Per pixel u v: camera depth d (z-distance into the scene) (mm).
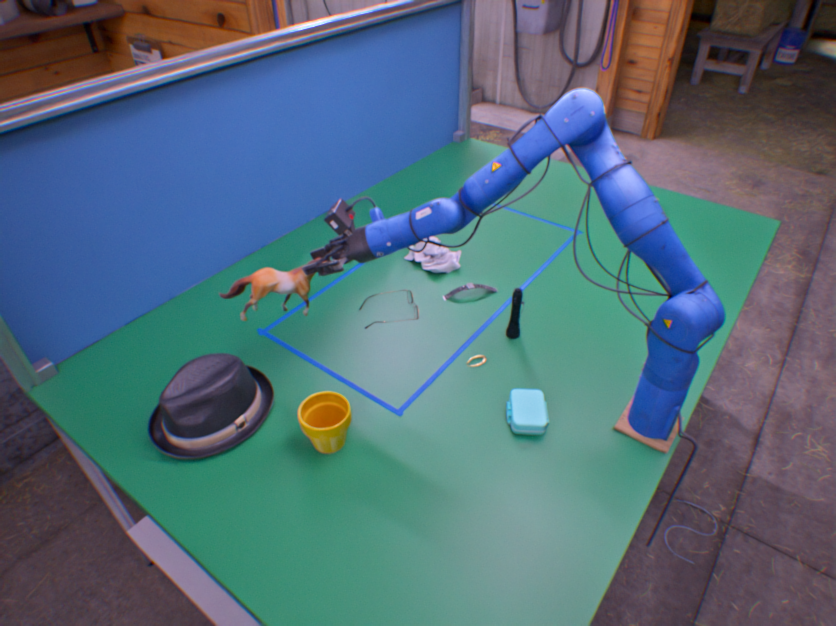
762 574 1767
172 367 1330
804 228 3473
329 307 1505
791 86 5779
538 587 912
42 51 2137
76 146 1195
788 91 5649
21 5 1999
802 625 1641
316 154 1788
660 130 4670
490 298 1528
